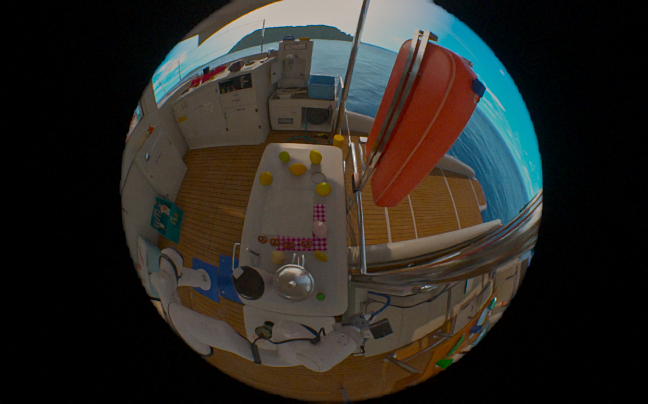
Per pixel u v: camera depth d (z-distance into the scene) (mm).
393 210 1991
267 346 404
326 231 554
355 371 457
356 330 203
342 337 176
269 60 1063
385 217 1643
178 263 234
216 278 490
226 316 642
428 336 647
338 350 136
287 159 729
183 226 951
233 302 755
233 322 630
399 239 1780
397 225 1881
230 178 1347
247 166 1450
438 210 2405
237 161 1467
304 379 331
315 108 1602
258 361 85
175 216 853
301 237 579
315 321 577
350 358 590
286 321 202
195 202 1125
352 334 188
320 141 1762
